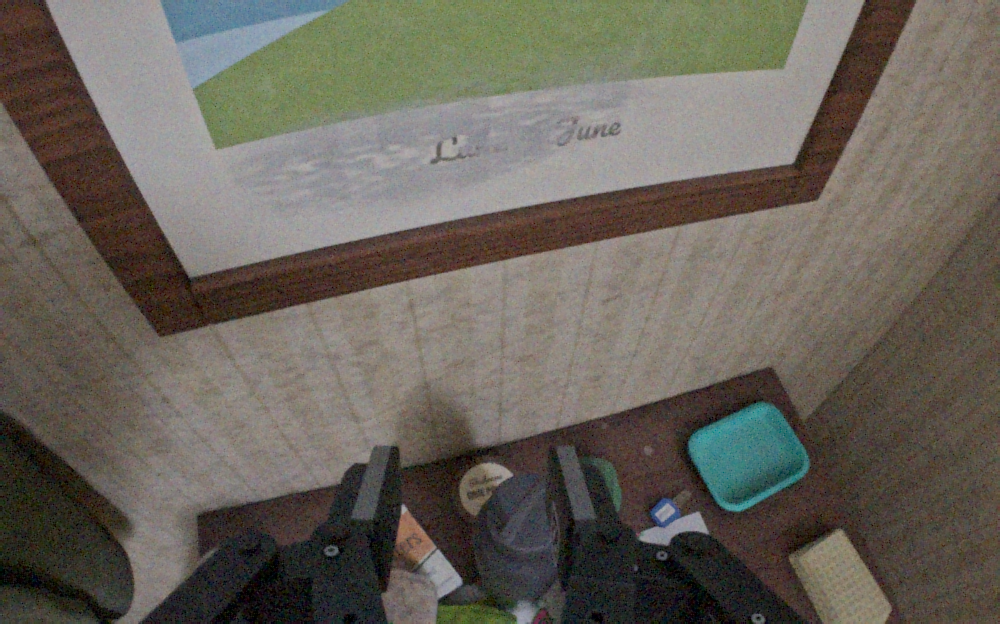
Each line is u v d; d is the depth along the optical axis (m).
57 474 0.434
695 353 0.594
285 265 0.306
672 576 0.114
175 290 0.290
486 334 0.452
